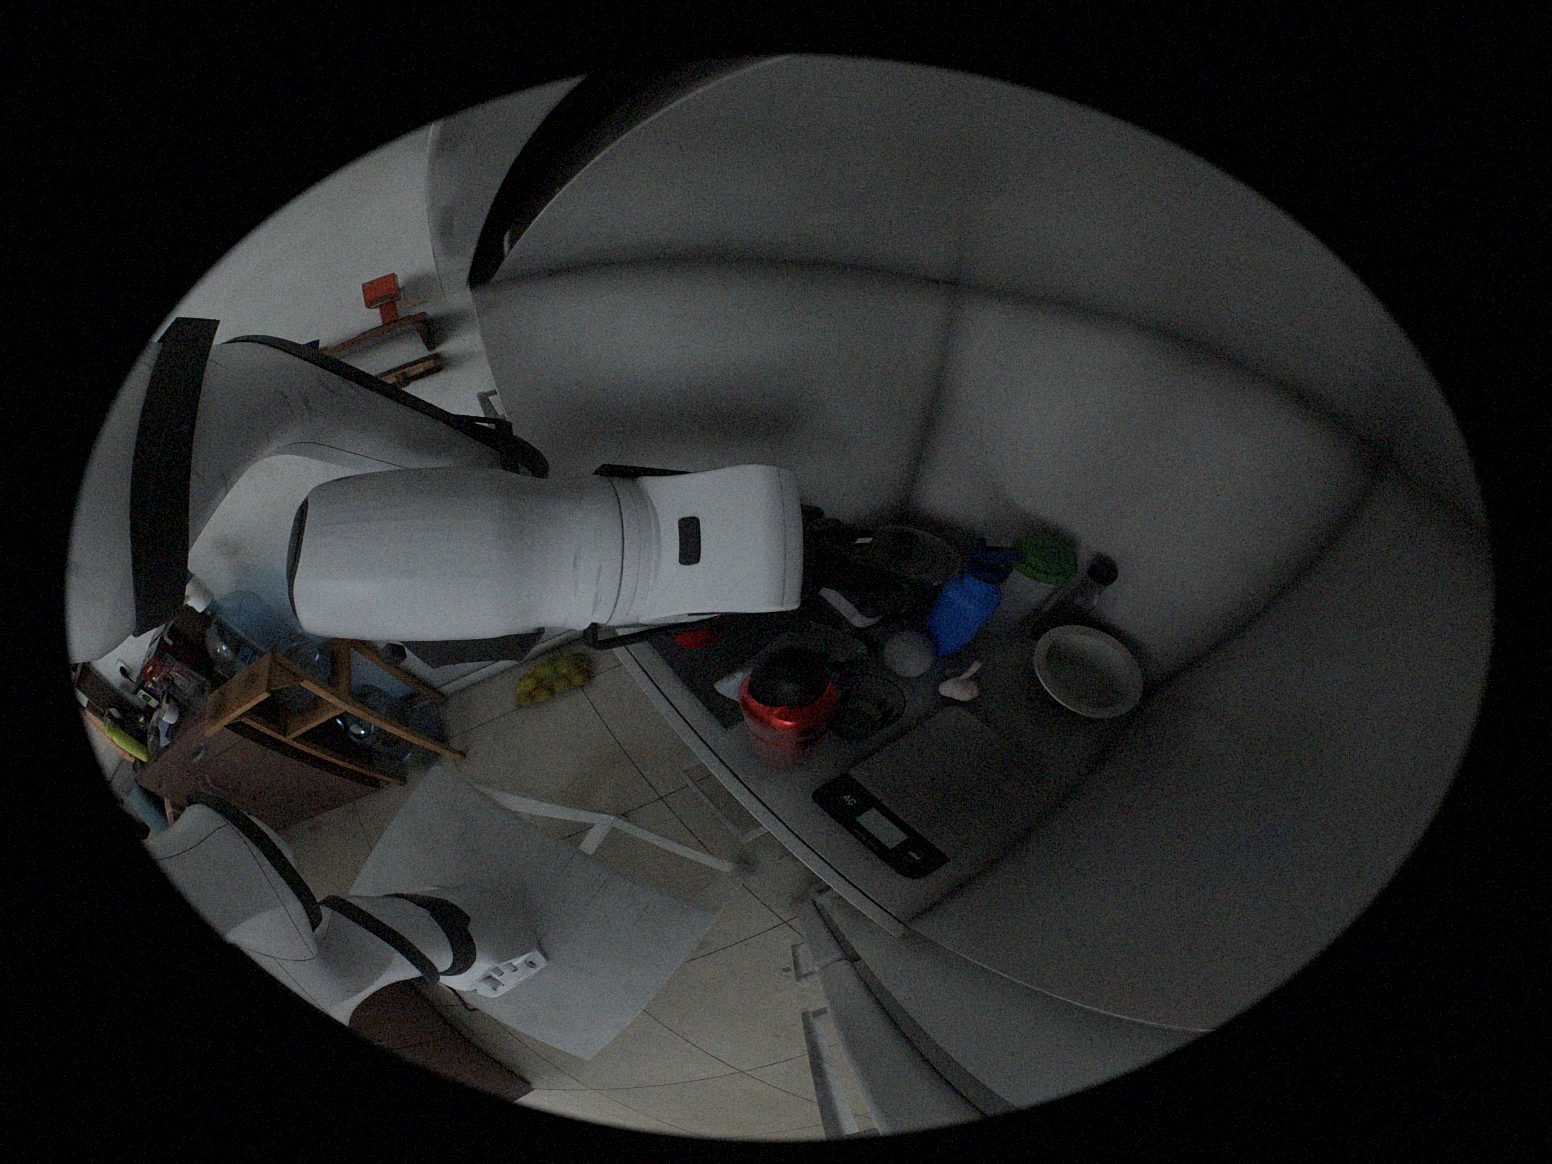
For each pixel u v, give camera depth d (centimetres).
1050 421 42.5
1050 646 48.6
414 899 18.3
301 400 6.4
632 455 36.7
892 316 37.3
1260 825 8.6
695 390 34.6
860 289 32.2
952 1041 7.1
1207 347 18.8
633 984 22.1
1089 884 16.8
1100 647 48.8
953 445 57.3
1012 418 46.6
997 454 52.3
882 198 6.2
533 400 26.8
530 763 116.3
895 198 6.0
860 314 35.3
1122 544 44.3
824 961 33.7
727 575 14.0
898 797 38.9
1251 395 19.5
